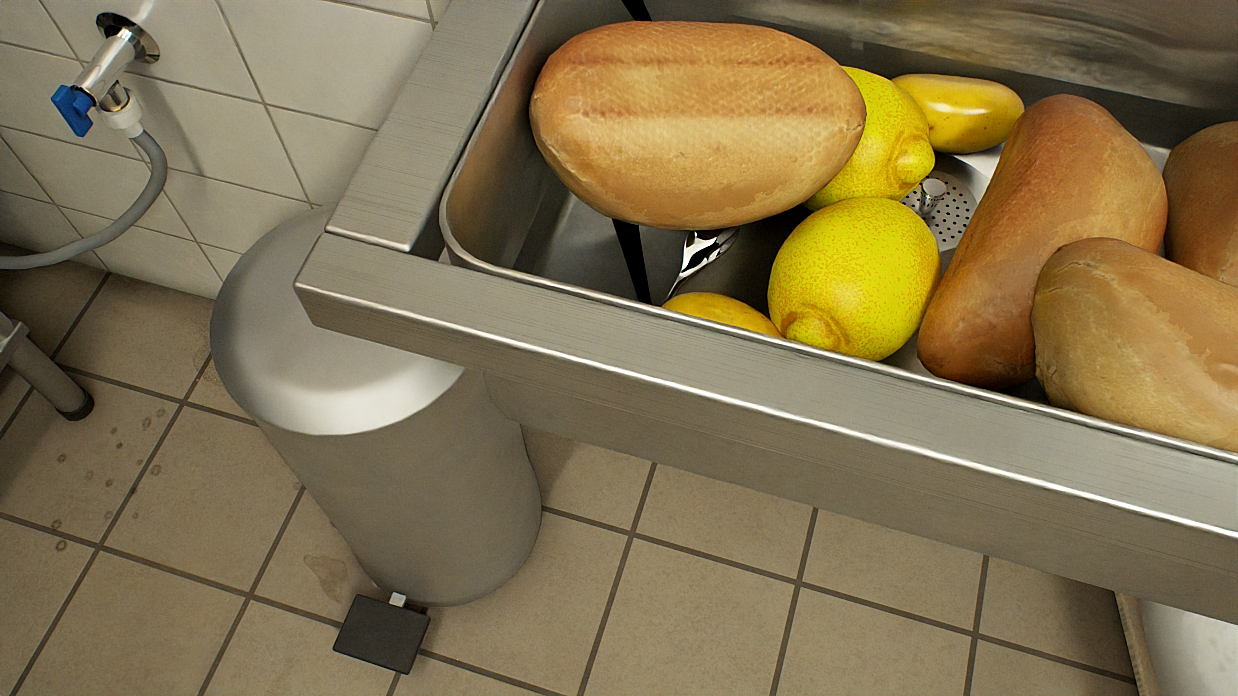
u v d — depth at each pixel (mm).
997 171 488
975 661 1129
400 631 1108
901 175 499
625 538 1209
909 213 478
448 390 793
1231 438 346
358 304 372
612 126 440
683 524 1216
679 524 1216
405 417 779
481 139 414
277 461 1269
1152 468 332
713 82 449
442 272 376
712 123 446
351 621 1115
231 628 1166
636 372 354
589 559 1197
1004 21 532
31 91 1070
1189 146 499
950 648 1137
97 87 898
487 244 455
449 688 1128
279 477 1258
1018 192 449
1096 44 527
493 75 425
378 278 376
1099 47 528
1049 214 436
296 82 916
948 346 453
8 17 968
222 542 1218
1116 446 336
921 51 564
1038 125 466
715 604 1167
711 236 546
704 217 469
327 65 881
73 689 1137
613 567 1191
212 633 1164
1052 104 472
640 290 526
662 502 1230
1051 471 332
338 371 779
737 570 1186
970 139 542
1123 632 1141
